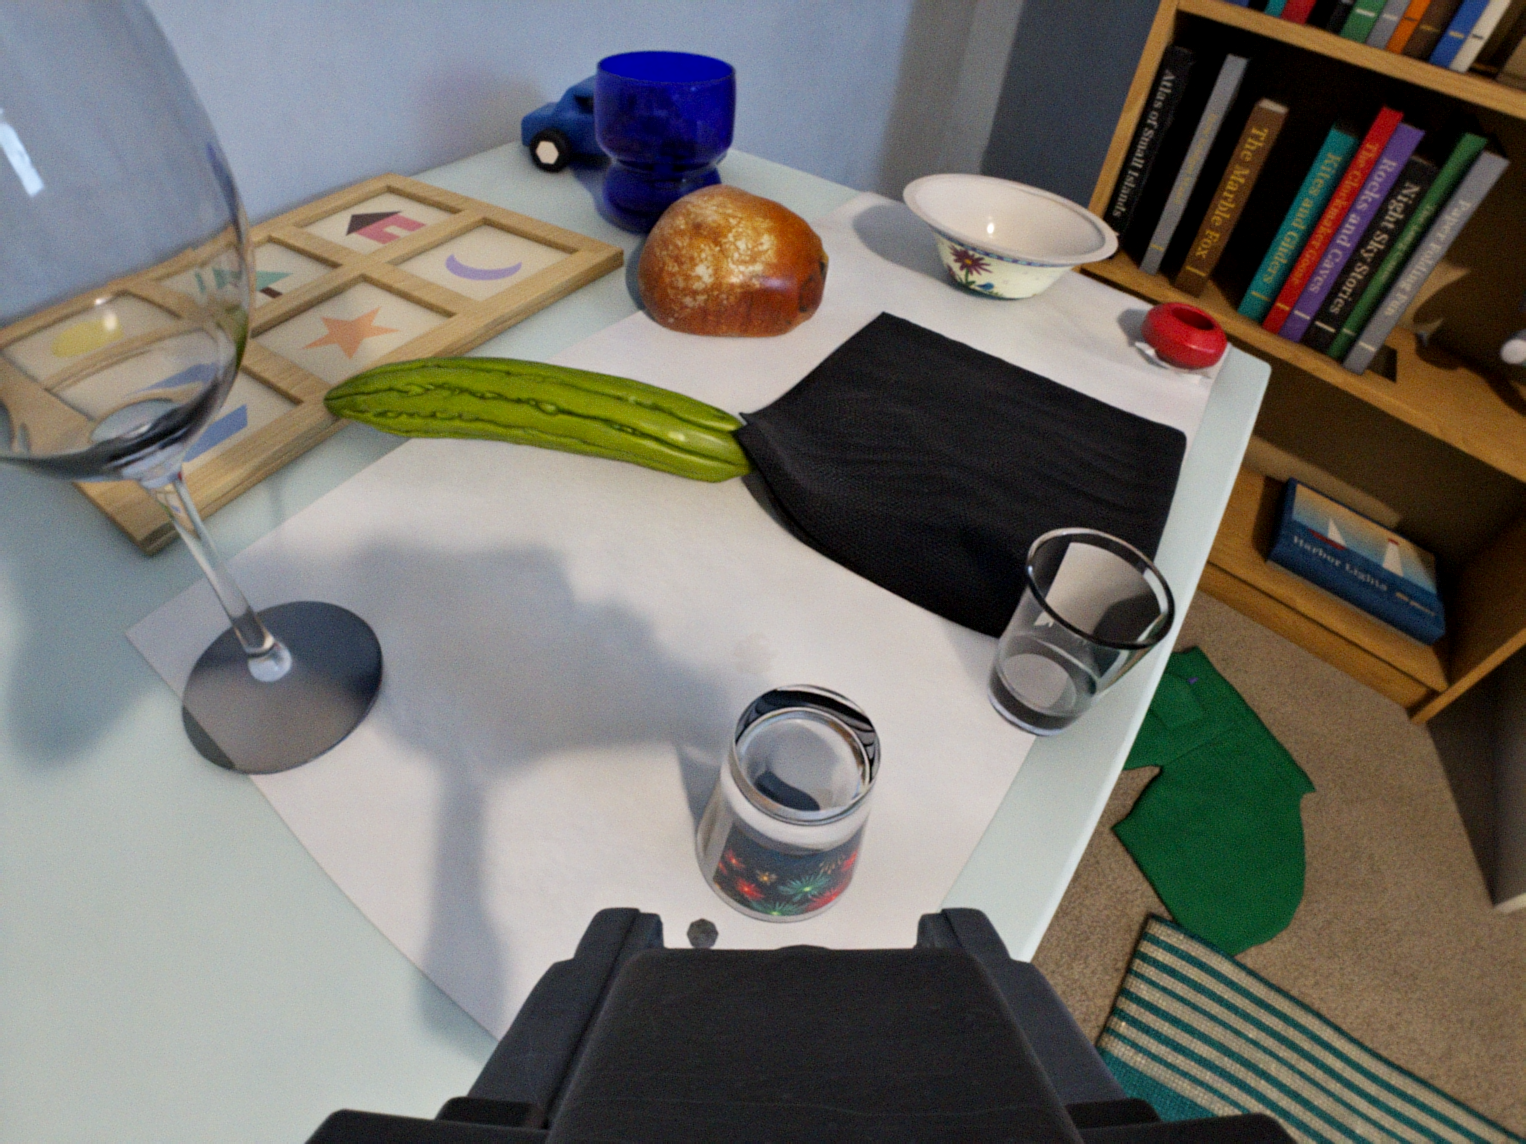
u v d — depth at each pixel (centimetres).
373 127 50.0
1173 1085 72.0
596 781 23.8
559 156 53.1
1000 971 9.7
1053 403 38.9
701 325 39.2
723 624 28.3
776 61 82.0
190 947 19.1
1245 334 92.5
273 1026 18.1
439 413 30.3
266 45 41.0
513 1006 19.3
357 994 19.0
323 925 20.0
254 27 39.9
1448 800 98.1
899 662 27.9
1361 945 83.4
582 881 21.7
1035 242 47.7
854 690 26.9
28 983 17.8
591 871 22.0
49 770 21.7
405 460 32.4
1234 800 94.7
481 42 52.8
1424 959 82.5
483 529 30.2
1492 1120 70.9
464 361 30.4
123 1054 17.1
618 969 10.1
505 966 19.9
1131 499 34.2
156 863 20.4
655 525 31.1
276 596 27.1
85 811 21.0
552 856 22.1
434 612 27.4
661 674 26.6
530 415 30.0
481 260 43.5
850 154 106.5
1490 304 92.6
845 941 21.3
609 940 10.8
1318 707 107.2
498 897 21.2
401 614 27.2
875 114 105.8
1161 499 34.0
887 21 94.8
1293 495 118.1
